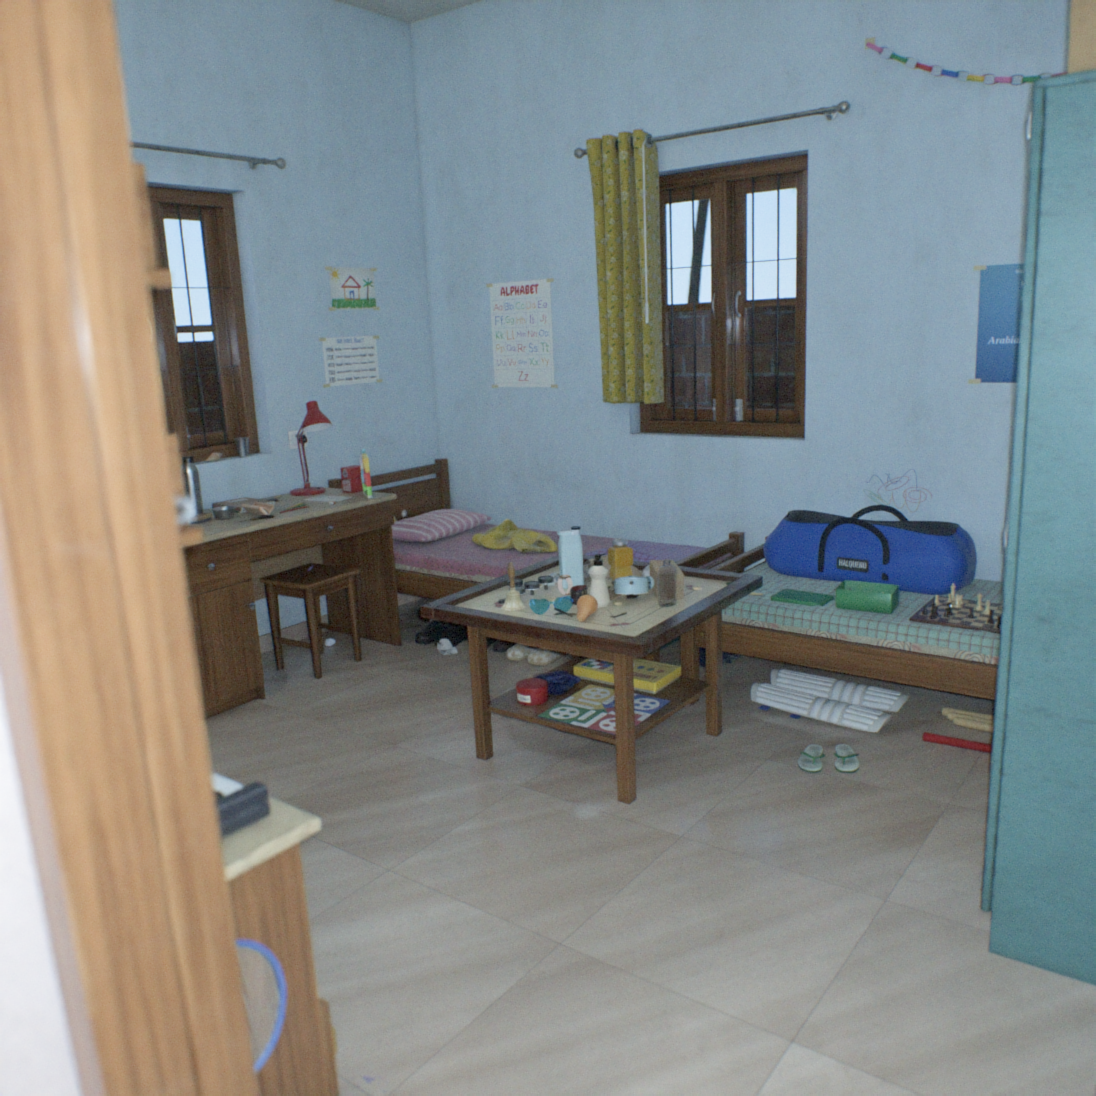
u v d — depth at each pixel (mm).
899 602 3451
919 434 3823
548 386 4888
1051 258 1831
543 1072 1899
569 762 3282
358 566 4659
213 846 1010
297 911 1506
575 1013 2064
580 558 3377
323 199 4617
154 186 4020
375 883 2597
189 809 982
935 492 3832
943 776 3054
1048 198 1813
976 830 2722
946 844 2658
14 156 781
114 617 895
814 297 3966
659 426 4648
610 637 2768
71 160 807
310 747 3493
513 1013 2072
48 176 805
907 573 3564
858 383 3930
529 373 4944
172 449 1242
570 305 4707
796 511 4016
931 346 3725
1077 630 1941
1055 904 2079
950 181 3559
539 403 4948
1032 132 1807
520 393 5009
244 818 1467
